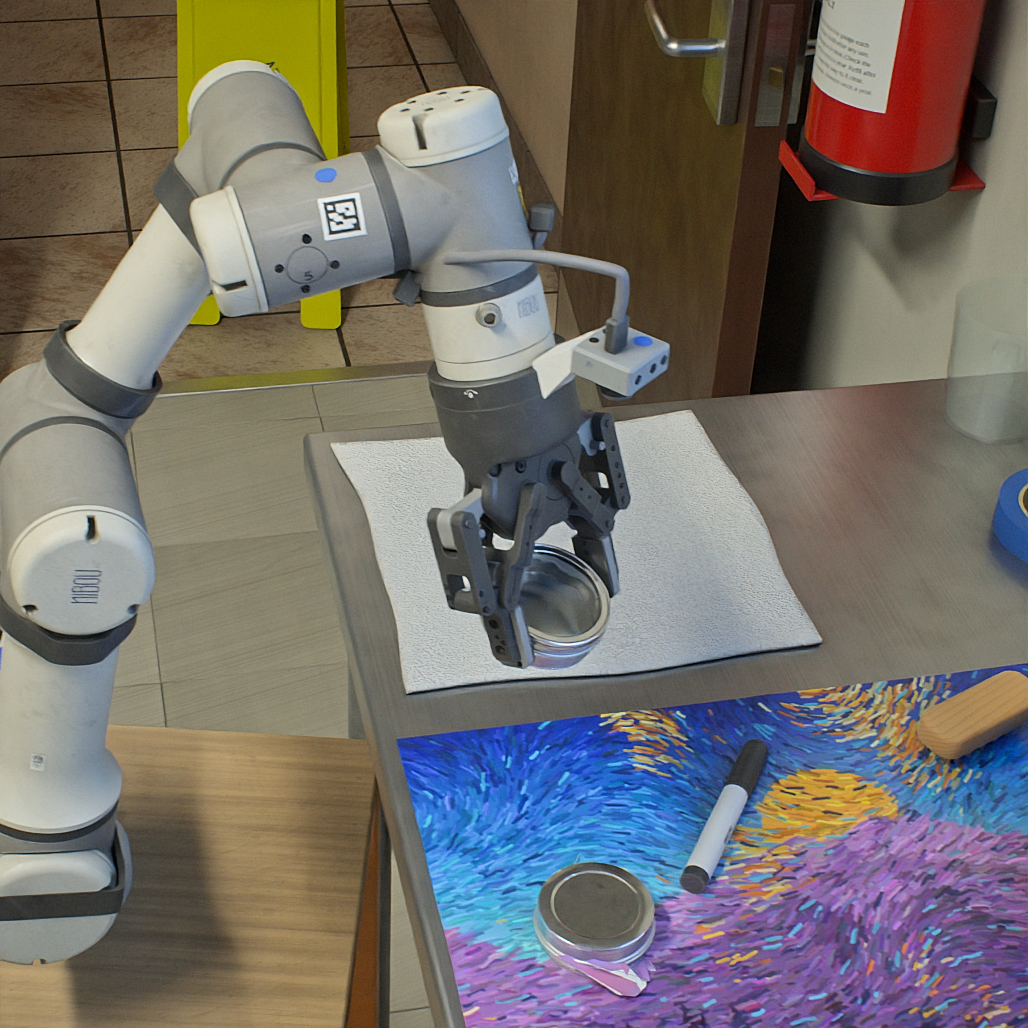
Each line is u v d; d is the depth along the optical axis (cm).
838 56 180.5
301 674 272.5
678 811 128.6
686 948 119.5
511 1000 115.8
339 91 354.8
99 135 401.1
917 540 153.4
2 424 111.3
